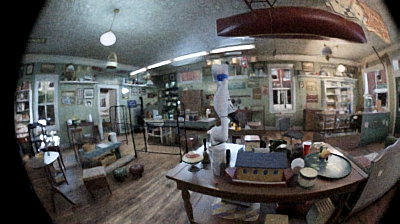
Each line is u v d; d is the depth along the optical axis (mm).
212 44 3590
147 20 1928
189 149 3102
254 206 830
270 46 3555
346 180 351
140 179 1603
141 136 4187
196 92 5310
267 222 623
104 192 1018
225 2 1687
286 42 3084
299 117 4202
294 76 4154
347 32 908
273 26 1496
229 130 2766
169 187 1520
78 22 915
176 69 5965
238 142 2736
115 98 4175
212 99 5438
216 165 751
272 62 4423
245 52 3135
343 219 331
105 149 1734
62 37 869
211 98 5451
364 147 1351
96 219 505
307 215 582
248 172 622
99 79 3258
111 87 3827
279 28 1503
